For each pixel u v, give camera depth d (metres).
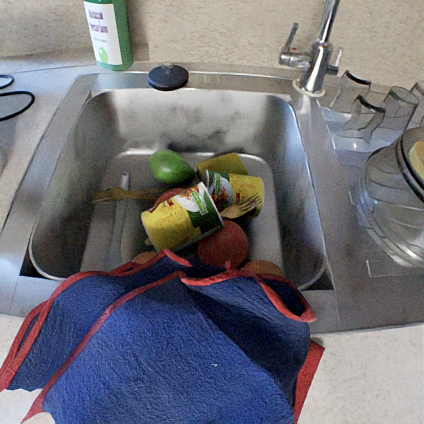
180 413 0.222
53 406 0.218
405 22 0.471
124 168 0.627
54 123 0.466
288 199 0.514
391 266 0.341
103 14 0.452
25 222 0.358
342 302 0.317
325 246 0.357
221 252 0.450
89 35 0.603
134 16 0.572
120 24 0.475
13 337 0.280
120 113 0.563
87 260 0.509
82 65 0.582
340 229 0.371
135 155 0.649
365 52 0.535
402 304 0.314
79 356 0.252
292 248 0.478
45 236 0.380
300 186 0.455
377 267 0.340
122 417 0.213
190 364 0.227
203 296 0.277
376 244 0.358
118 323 0.252
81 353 0.254
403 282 0.330
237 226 0.476
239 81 0.542
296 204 0.471
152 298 0.269
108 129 0.580
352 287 0.327
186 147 0.640
